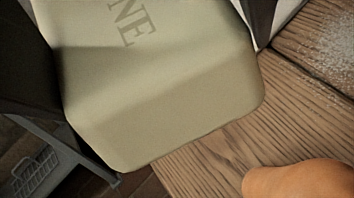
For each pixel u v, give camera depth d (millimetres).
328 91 418
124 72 132
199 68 132
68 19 148
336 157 376
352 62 420
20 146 2170
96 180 2154
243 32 133
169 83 132
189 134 153
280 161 408
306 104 426
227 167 442
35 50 134
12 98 115
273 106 449
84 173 2246
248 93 148
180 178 473
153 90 132
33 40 135
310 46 461
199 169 463
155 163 510
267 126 440
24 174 2105
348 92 408
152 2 143
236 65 136
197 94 139
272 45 504
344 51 431
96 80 133
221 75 137
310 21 483
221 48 131
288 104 439
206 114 148
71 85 135
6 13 127
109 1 148
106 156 147
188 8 138
